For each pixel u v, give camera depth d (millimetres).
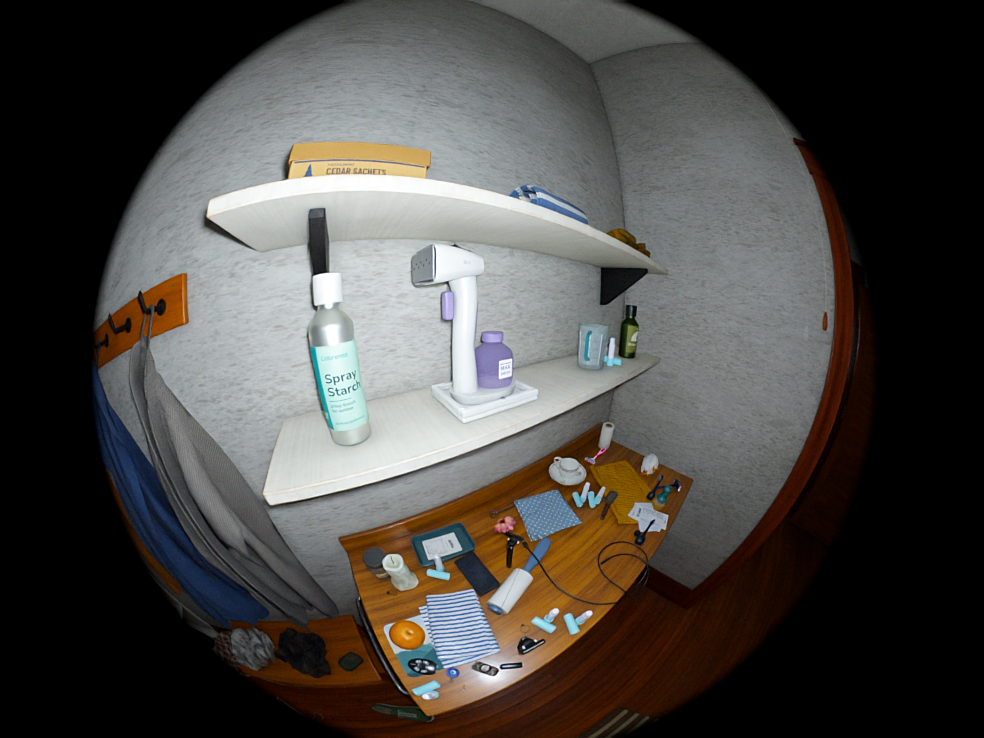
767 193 215
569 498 658
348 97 201
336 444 279
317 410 368
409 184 184
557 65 374
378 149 172
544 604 338
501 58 290
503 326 554
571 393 445
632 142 570
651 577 757
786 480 284
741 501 455
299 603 260
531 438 721
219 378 242
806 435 238
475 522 589
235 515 192
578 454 871
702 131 296
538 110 424
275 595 213
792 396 311
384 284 387
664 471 694
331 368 244
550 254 566
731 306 497
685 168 452
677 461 737
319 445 272
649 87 324
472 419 350
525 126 426
